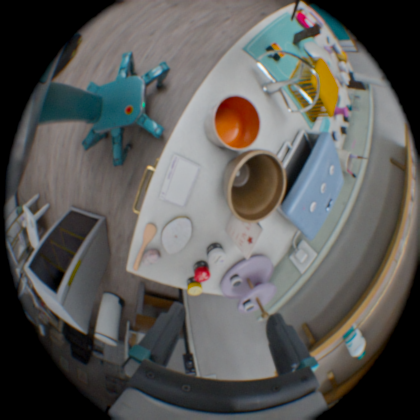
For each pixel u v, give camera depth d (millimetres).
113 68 451
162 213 284
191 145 241
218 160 266
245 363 409
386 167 149
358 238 260
